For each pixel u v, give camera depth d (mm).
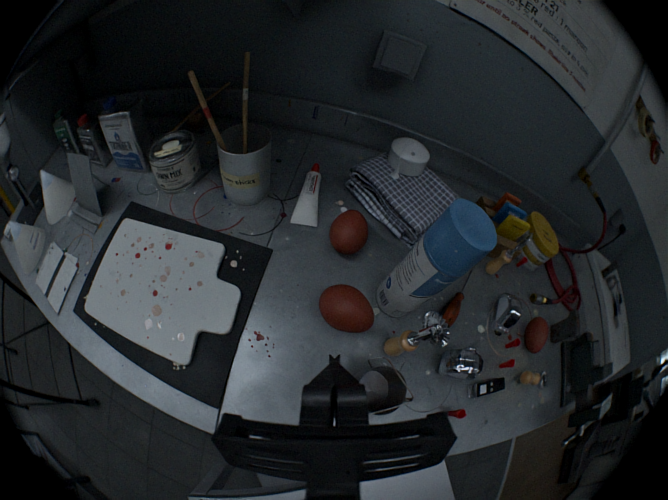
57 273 239
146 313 268
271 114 522
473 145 511
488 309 394
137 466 519
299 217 413
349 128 528
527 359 347
